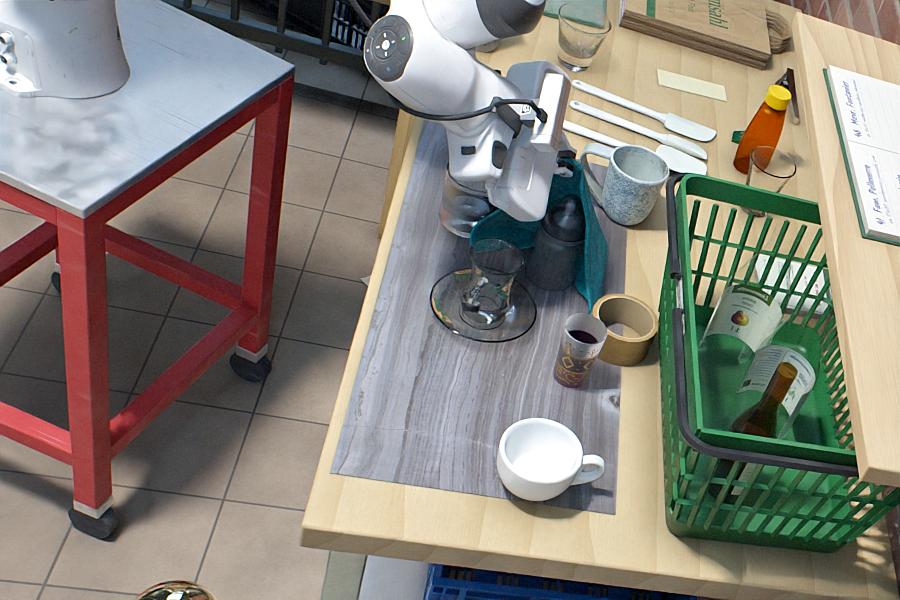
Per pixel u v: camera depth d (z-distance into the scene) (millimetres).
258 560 1905
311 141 2657
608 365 1503
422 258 1502
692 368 1227
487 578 1816
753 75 2193
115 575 1794
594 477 1325
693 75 2103
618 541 1316
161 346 2115
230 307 2019
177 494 1928
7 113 1435
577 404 1434
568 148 1469
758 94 2150
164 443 1983
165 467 1953
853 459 1235
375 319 1399
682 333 1274
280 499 1997
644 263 1677
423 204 1574
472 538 1242
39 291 2092
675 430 1323
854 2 2188
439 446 1307
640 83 2012
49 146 1425
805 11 2510
